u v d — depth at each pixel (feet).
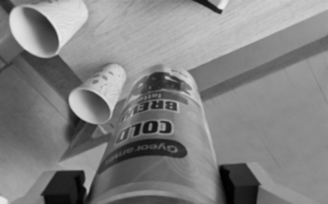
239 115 1.521
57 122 5.148
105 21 1.404
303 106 1.382
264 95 1.395
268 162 1.715
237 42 1.307
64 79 5.042
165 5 1.272
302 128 1.475
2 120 4.249
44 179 0.277
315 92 1.313
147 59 1.497
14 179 4.097
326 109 1.361
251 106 1.460
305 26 2.643
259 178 0.276
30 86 4.905
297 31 2.692
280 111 1.436
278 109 1.431
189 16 1.279
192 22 1.295
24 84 4.812
